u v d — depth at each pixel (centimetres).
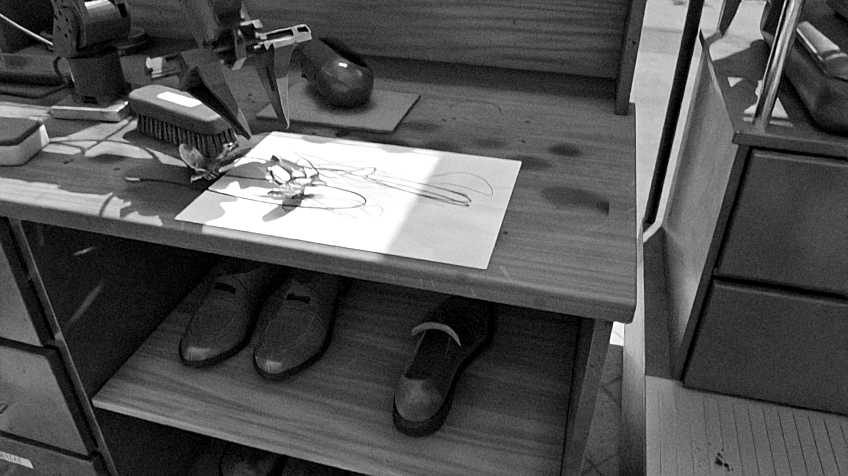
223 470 108.0
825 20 92.5
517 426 81.6
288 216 61.6
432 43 100.1
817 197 79.5
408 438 79.9
